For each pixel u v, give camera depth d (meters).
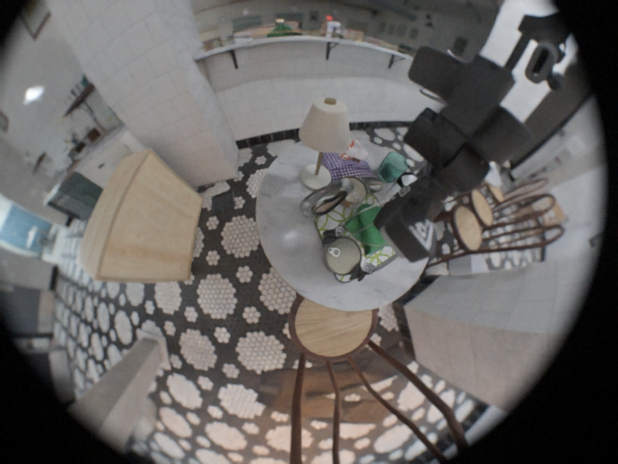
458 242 0.455
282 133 1.544
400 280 0.224
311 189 0.378
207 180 1.271
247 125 1.345
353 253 0.246
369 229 0.286
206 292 0.758
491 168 0.383
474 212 0.521
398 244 0.094
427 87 0.070
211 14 3.191
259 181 1.312
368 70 1.010
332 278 0.253
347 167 0.392
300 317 0.390
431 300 0.408
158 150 0.799
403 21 2.882
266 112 1.272
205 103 0.776
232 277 0.838
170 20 0.279
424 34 2.461
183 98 0.590
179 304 0.671
